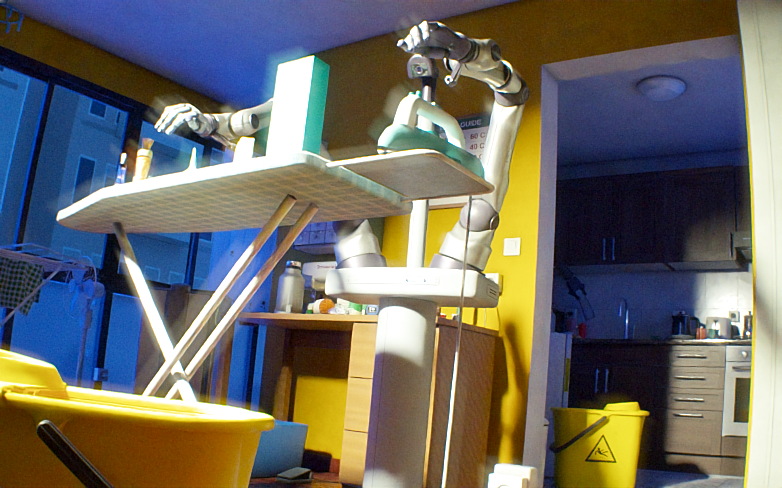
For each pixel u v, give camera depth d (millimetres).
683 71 3876
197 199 1523
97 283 4004
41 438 700
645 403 4482
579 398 4782
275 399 3830
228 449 800
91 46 4230
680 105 4349
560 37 3196
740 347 4133
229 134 1881
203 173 1366
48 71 3981
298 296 3242
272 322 3384
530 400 2977
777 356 1973
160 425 747
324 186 1335
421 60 2139
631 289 5274
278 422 3431
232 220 1709
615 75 4066
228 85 4795
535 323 3036
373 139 3774
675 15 2857
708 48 2833
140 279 1732
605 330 5338
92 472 705
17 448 725
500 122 1909
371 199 1400
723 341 4211
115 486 741
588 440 3394
